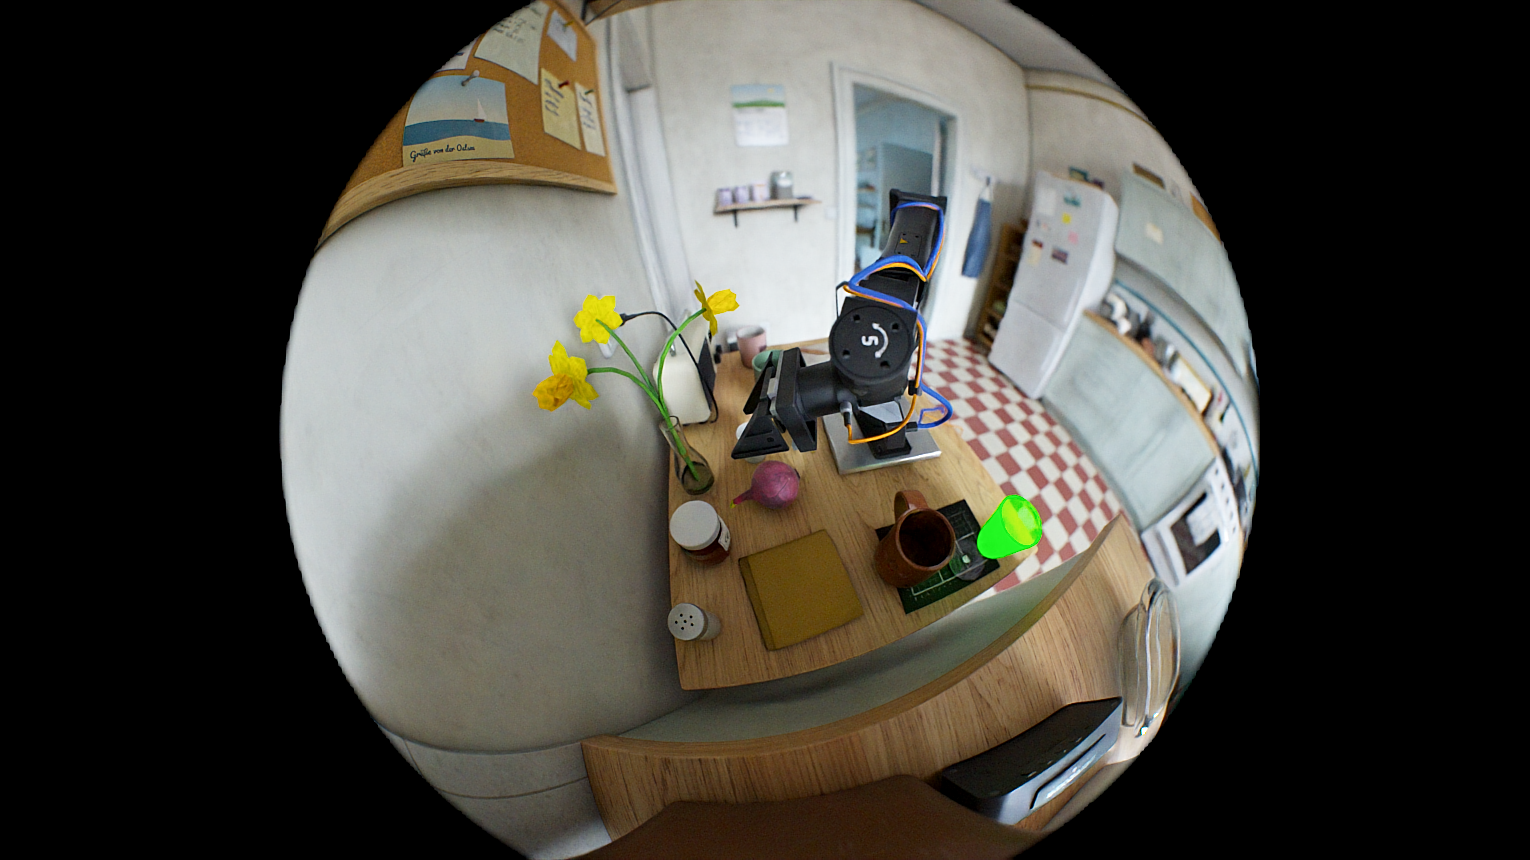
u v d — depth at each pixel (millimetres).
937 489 388
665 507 474
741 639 267
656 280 630
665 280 1349
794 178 1144
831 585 296
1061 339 1097
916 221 236
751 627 278
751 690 312
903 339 154
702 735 130
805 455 465
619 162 357
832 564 315
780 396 242
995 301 1951
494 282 119
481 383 116
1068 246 755
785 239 1431
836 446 455
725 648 259
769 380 259
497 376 133
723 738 123
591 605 183
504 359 141
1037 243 983
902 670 200
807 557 326
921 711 93
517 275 146
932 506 369
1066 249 781
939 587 279
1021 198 1146
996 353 1770
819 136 946
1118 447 789
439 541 63
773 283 1638
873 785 56
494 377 130
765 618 277
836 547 346
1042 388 1420
